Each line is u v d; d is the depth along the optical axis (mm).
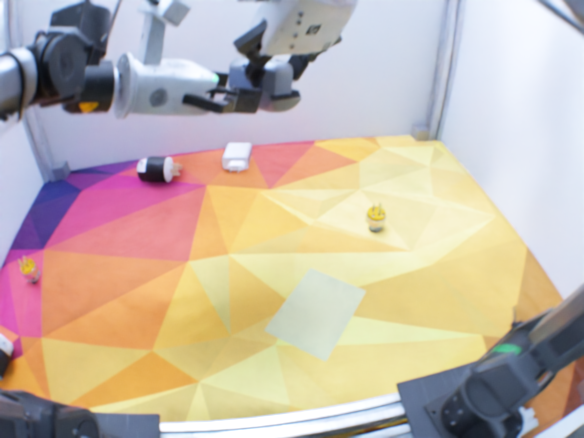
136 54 684
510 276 573
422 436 348
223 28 690
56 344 457
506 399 237
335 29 370
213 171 809
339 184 772
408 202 728
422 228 668
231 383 440
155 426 353
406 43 774
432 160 857
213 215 693
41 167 762
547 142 537
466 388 283
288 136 900
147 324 503
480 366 263
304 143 905
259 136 885
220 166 825
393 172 811
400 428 364
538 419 369
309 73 796
